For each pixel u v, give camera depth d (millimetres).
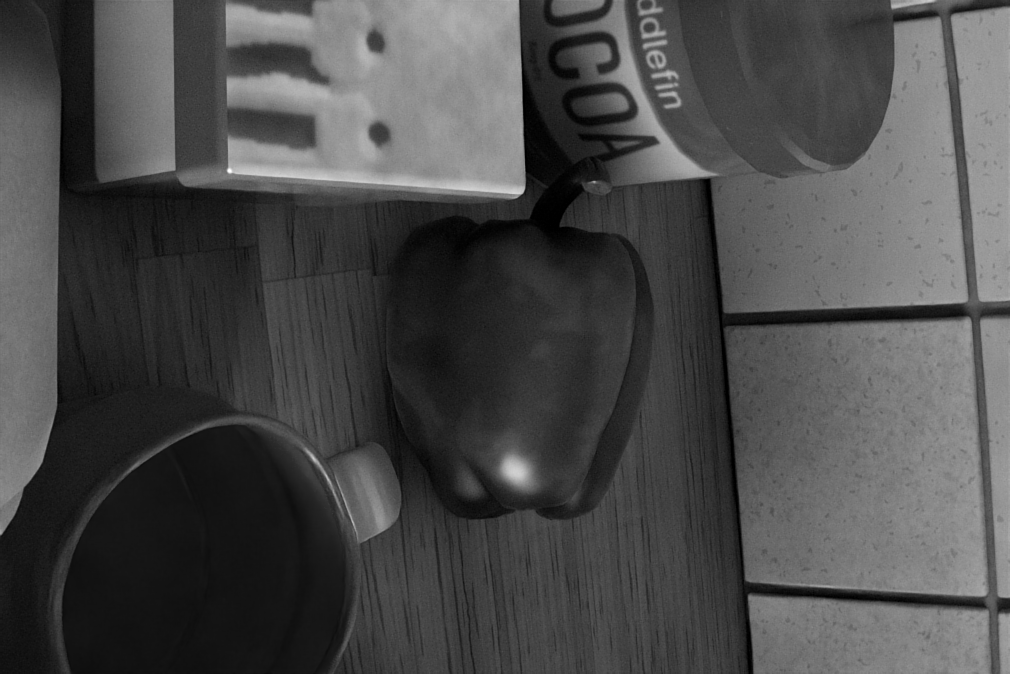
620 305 428
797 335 574
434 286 431
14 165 68
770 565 593
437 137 382
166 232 406
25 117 67
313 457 359
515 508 439
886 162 544
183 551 403
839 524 572
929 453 545
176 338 408
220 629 398
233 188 354
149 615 394
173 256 408
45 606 306
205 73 337
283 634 387
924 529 550
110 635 385
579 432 427
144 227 401
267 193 398
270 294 432
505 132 401
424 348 433
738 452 597
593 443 433
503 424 422
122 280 395
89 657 380
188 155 341
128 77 360
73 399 383
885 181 545
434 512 479
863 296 556
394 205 470
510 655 503
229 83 334
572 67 472
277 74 343
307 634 375
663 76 454
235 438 386
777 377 582
